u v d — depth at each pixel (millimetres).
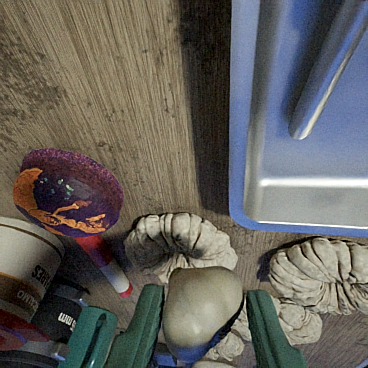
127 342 108
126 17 128
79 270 341
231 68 103
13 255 248
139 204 229
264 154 169
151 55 138
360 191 171
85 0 127
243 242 249
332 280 225
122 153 188
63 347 327
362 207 165
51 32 139
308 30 120
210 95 148
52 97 164
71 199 183
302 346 418
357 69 129
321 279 222
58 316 340
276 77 135
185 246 222
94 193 187
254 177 179
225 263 237
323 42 115
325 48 112
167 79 145
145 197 221
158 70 143
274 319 122
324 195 172
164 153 183
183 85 146
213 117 158
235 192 151
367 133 151
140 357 103
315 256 214
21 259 250
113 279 307
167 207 227
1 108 176
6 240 251
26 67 154
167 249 238
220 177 192
